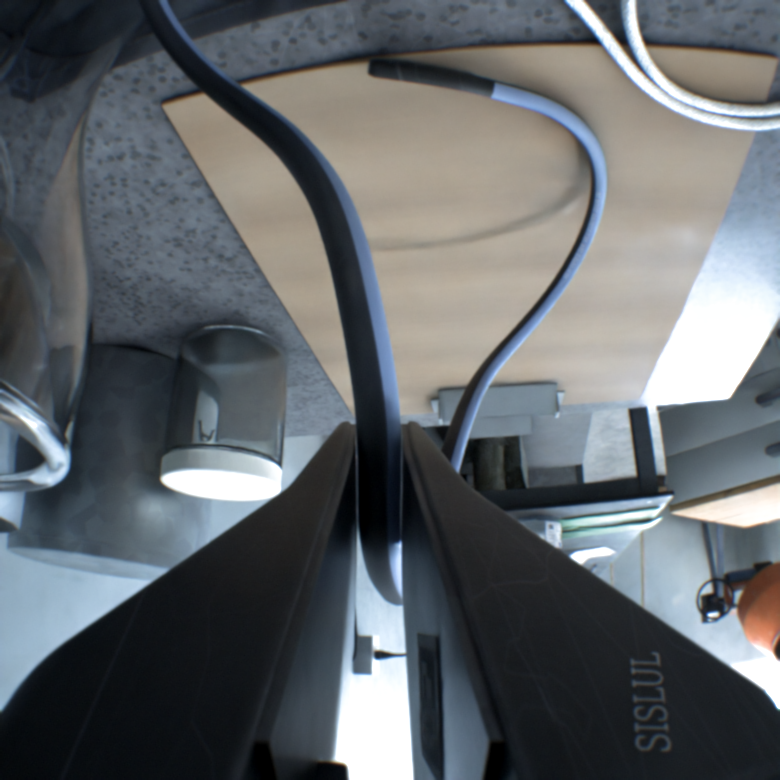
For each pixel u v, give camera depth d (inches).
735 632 148.37
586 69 7.08
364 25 6.74
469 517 2.56
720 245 10.67
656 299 12.52
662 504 48.40
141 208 10.04
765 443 48.22
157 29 4.84
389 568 3.89
